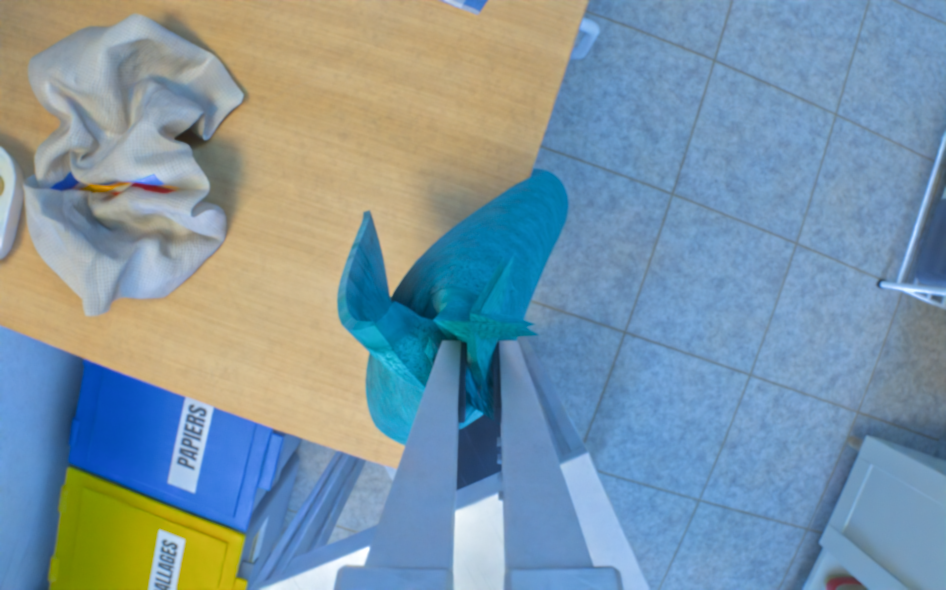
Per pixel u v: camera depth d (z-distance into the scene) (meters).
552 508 0.137
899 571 1.067
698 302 1.373
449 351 0.193
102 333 0.466
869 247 1.358
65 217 0.400
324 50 0.439
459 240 0.287
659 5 1.283
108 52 0.384
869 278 1.368
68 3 0.430
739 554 1.458
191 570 0.963
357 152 0.449
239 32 0.436
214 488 0.943
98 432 0.930
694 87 1.308
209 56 0.431
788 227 1.351
